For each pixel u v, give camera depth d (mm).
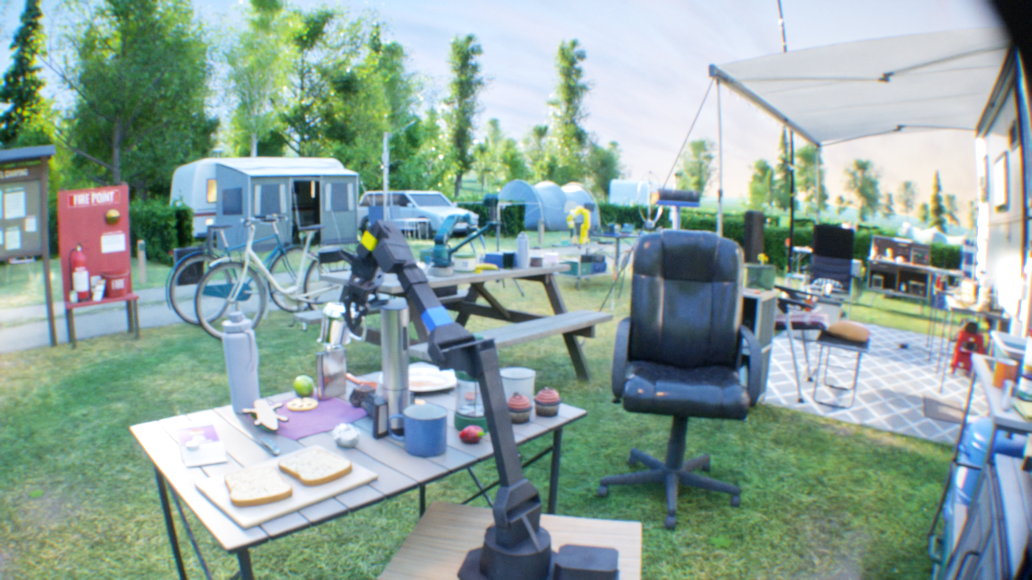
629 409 2095
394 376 1211
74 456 2520
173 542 1264
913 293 6306
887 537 1681
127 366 4179
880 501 1965
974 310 2887
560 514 2225
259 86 22644
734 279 2310
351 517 2192
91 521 1971
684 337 2400
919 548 1546
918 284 6226
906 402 3110
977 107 3344
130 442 2786
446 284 3378
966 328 3506
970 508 944
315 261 5538
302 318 3865
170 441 1160
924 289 6160
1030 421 797
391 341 1197
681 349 2411
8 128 19022
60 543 1756
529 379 1382
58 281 9750
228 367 1320
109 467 2470
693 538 1963
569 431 3081
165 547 1881
